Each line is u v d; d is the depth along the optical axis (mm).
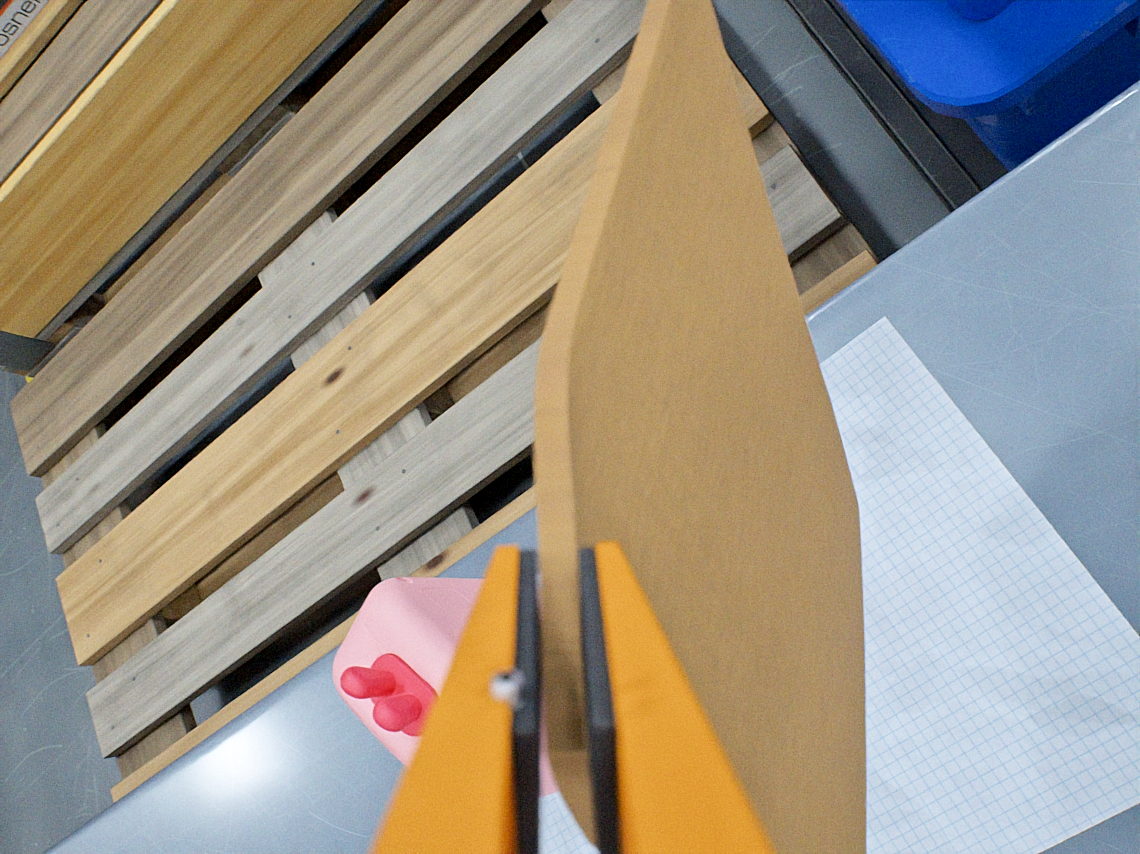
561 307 127
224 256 1375
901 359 426
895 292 432
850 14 668
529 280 1110
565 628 100
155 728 1339
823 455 266
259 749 578
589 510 129
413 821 63
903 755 403
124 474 1415
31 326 1549
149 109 1305
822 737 236
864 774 278
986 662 392
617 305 140
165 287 1430
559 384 119
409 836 62
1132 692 366
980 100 606
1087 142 402
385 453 1207
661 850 60
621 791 74
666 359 159
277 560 1241
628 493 143
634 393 146
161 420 1392
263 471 1276
